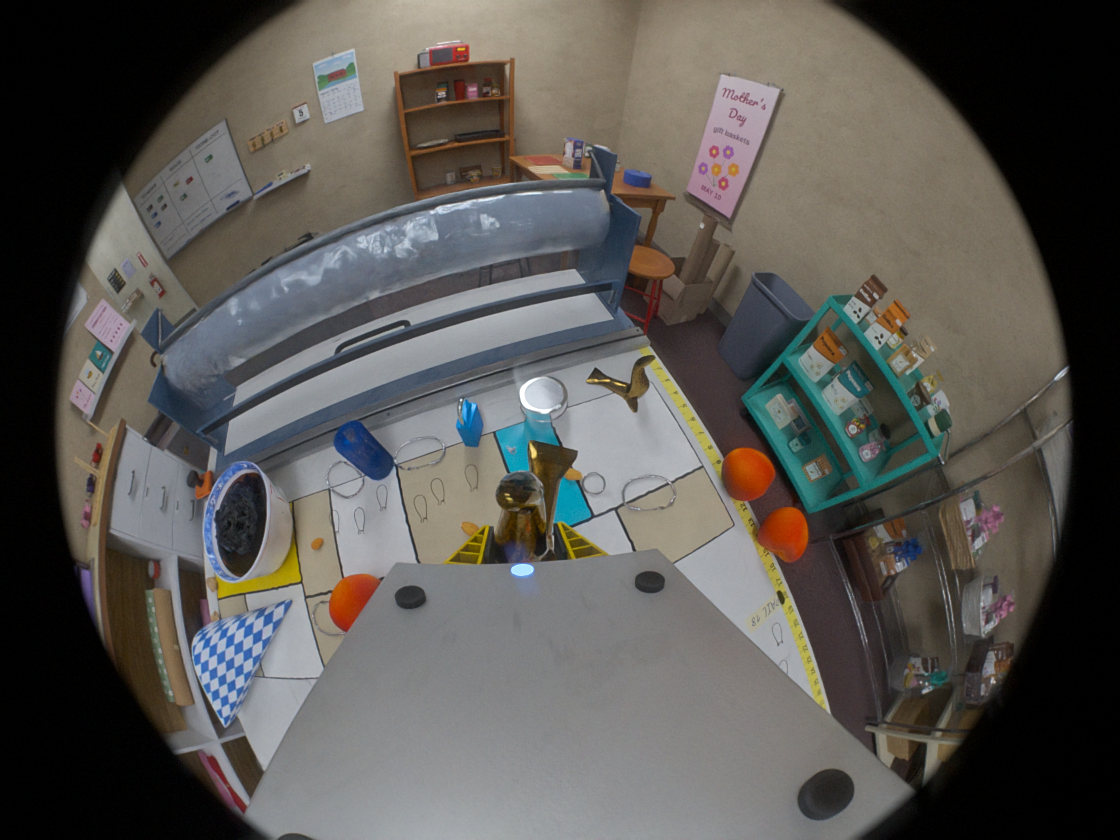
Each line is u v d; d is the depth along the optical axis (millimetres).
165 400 191
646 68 1129
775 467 1403
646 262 1379
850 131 465
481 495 352
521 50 963
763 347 1386
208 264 1080
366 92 856
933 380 587
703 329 1853
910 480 849
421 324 373
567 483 368
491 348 462
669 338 1771
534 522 109
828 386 1006
